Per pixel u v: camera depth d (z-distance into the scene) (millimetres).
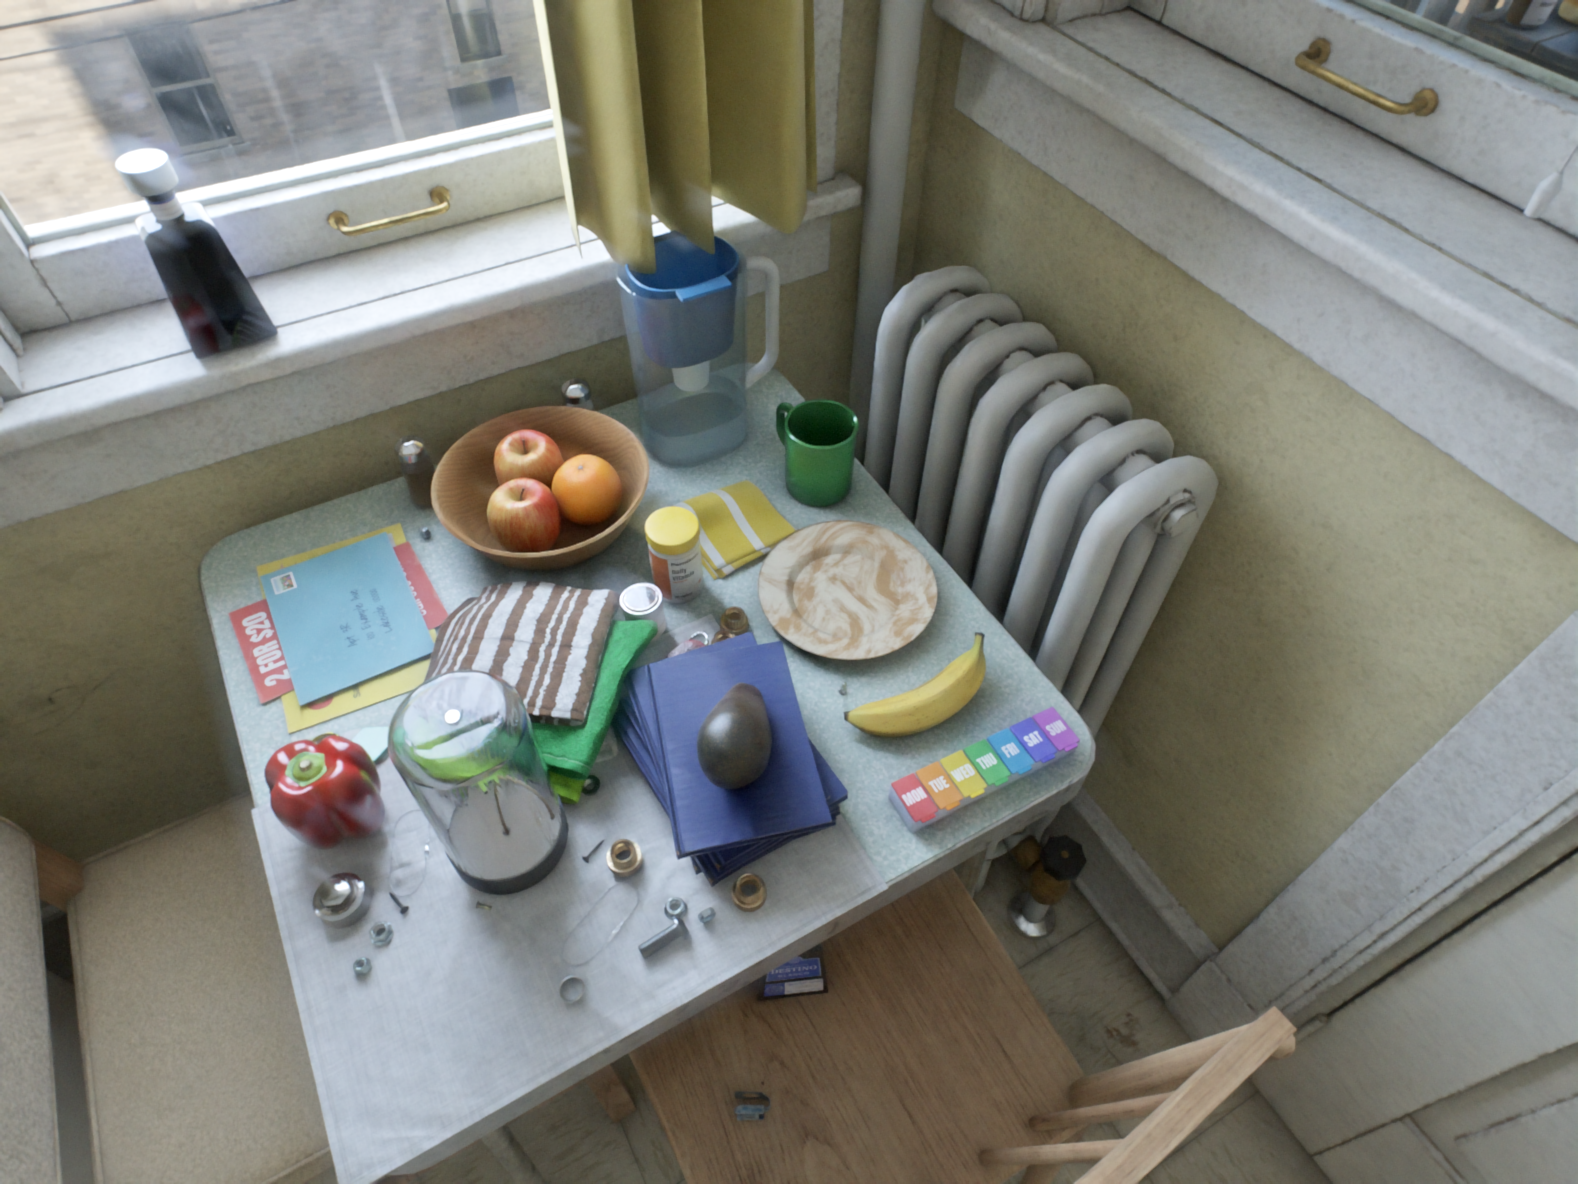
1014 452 1016
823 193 1182
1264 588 1041
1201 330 985
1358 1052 1204
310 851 862
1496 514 796
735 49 965
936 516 1229
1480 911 1023
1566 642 766
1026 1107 1009
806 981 1041
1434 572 863
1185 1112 626
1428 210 789
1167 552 1047
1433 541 852
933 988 1082
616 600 983
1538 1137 1021
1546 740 811
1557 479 729
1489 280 730
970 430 1070
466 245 1103
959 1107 1009
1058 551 1036
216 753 1380
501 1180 1359
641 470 1071
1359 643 961
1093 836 1532
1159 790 1350
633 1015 779
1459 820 915
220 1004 1042
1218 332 968
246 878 1125
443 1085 746
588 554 1027
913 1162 977
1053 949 1564
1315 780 1083
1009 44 1001
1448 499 826
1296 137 863
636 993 789
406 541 1093
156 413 990
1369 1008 1156
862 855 864
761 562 1079
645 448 1192
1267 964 1253
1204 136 863
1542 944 919
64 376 951
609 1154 1379
